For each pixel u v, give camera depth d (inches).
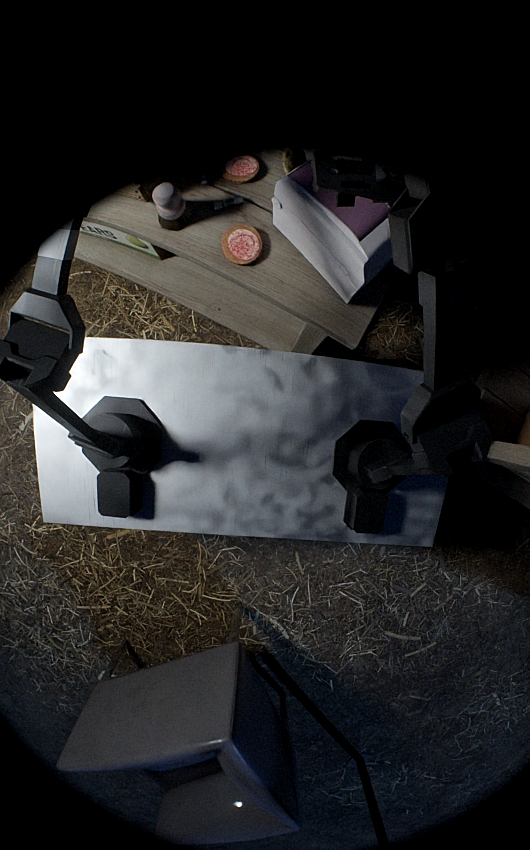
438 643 67.61
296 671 66.32
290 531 34.07
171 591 58.28
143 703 41.34
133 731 37.00
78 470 30.27
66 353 13.86
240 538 56.31
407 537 35.47
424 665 69.22
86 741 37.12
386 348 48.90
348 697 70.04
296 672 66.41
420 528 35.28
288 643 63.92
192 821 42.32
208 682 41.71
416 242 8.41
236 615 56.23
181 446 30.51
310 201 15.34
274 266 21.06
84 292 42.57
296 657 65.17
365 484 29.95
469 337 49.22
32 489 50.52
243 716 37.81
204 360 28.42
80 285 42.17
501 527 60.32
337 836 92.68
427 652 68.09
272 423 30.60
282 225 19.20
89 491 30.98
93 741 36.86
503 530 60.57
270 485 32.39
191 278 36.46
